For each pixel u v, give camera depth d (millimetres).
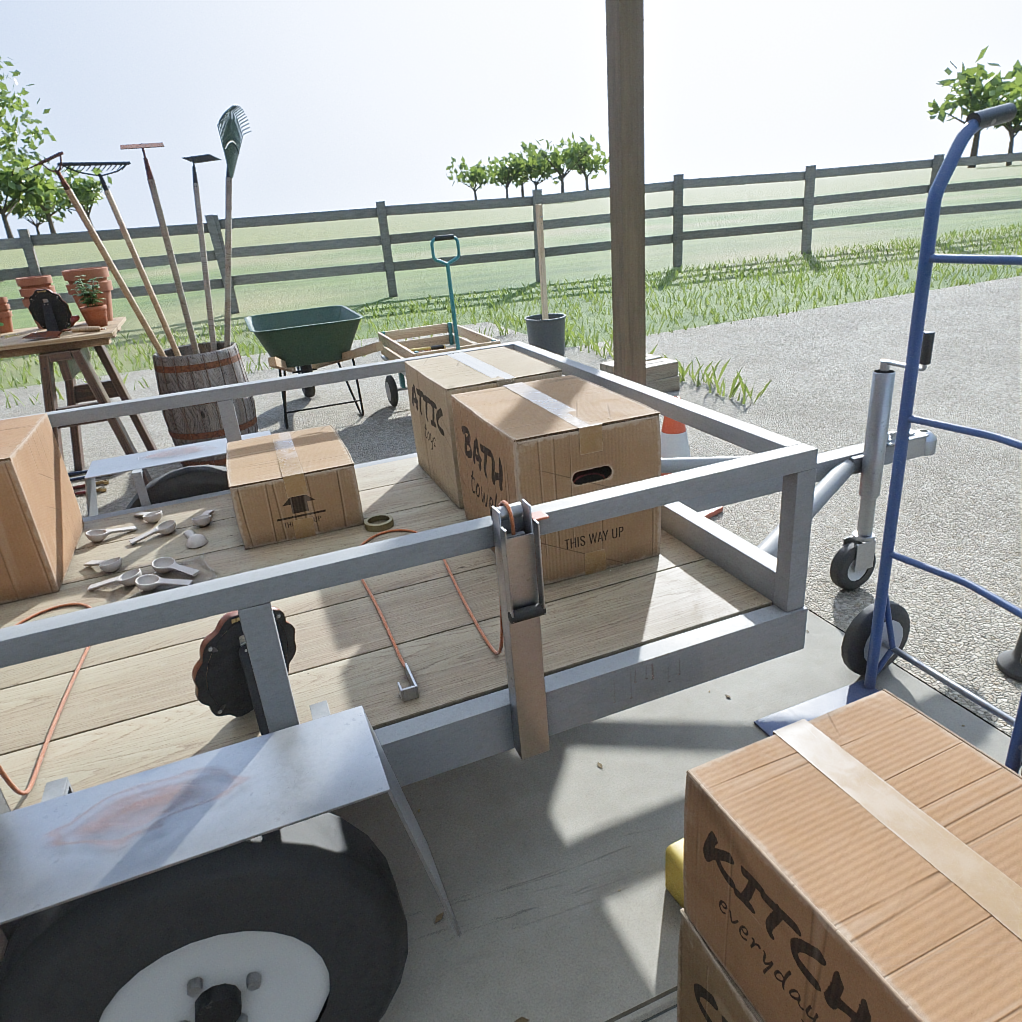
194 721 1136
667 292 8381
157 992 883
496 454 1419
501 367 1896
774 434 1269
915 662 1681
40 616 1492
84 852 786
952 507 2666
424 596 1445
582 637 1268
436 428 1877
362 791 837
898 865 695
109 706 1190
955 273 8057
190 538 1750
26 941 814
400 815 856
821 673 1837
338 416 4550
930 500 2737
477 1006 1142
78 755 1083
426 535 991
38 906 726
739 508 2804
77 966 808
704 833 819
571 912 1279
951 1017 568
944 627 1980
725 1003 857
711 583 1405
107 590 1577
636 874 1340
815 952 673
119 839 799
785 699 1756
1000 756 1536
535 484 1360
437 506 1873
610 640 1253
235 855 854
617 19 2304
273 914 885
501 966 1199
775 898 714
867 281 8442
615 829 1438
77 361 3235
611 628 1287
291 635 1137
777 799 781
